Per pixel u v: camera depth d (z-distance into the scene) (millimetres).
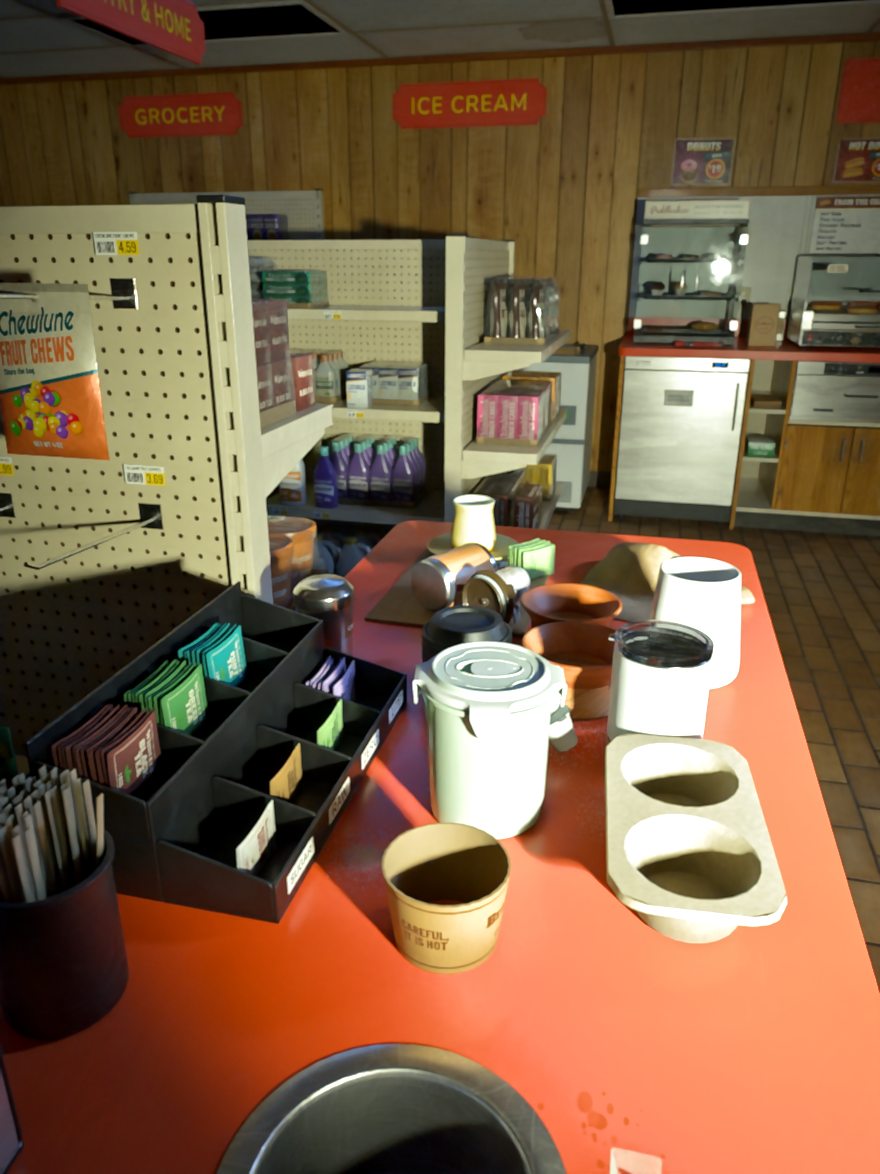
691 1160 455
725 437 4320
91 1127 471
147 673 757
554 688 679
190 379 1025
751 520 4486
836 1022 537
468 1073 501
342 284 2987
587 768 804
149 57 4743
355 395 2774
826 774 2349
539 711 674
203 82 5025
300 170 5066
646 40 4353
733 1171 449
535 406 2665
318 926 613
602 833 713
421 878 630
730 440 4319
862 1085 496
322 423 1316
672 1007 547
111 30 4147
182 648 777
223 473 1043
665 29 4142
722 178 4559
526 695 663
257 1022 536
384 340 3020
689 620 914
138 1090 492
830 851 692
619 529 4465
